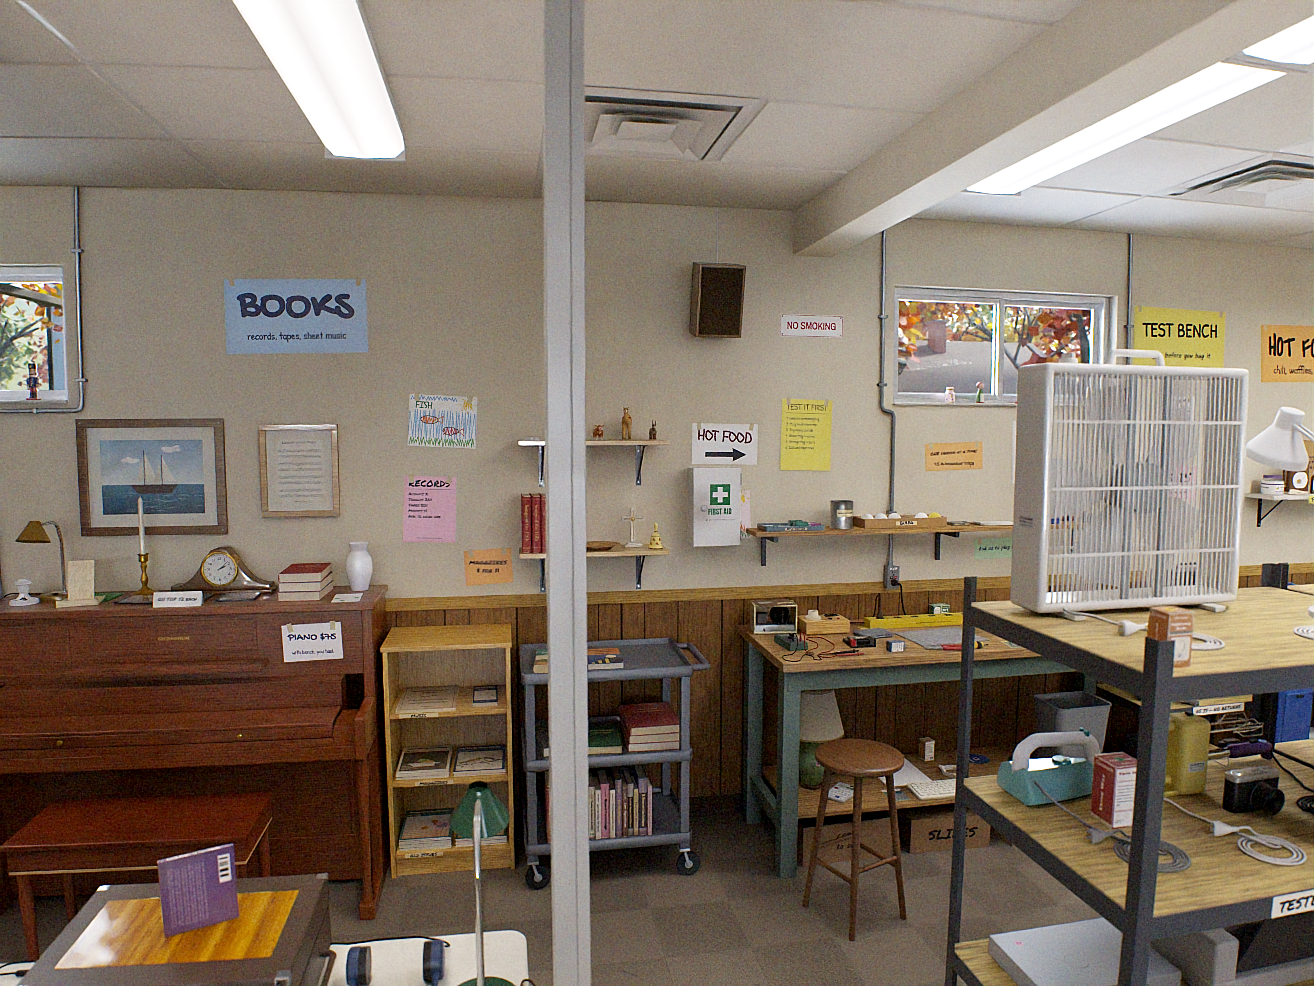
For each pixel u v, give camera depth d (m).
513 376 3.561
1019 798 1.794
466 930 2.959
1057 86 1.911
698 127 2.597
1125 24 1.682
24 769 2.752
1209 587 1.807
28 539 2.922
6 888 2.999
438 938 1.713
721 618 3.809
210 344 3.331
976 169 2.440
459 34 1.994
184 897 1.439
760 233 3.706
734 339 3.722
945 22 1.923
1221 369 1.772
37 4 1.763
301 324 3.387
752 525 3.803
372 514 3.499
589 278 3.586
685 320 3.675
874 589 3.931
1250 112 2.405
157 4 1.797
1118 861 1.548
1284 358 4.266
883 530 3.683
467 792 1.581
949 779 3.608
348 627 3.162
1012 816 1.746
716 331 3.541
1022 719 4.138
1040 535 1.723
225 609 3.047
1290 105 2.334
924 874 3.335
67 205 3.190
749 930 2.968
